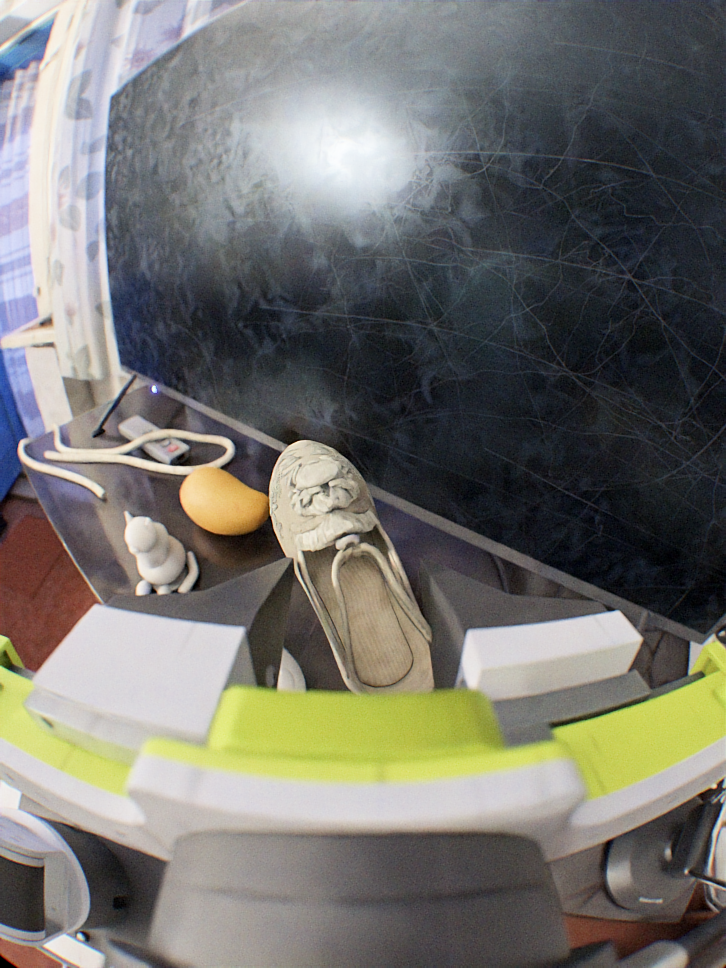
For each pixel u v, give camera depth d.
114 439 0.570
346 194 0.257
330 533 0.117
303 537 0.127
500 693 0.064
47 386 1.019
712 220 0.129
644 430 0.219
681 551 0.232
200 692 0.053
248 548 0.415
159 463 0.526
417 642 0.136
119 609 0.073
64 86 0.378
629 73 0.102
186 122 0.291
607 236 0.177
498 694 0.064
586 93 0.128
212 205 0.334
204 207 0.341
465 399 0.291
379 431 0.354
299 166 0.263
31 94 0.552
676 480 0.217
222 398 0.473
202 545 0.411
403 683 0.133
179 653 0.061
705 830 0.103
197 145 0.301
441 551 0.433
